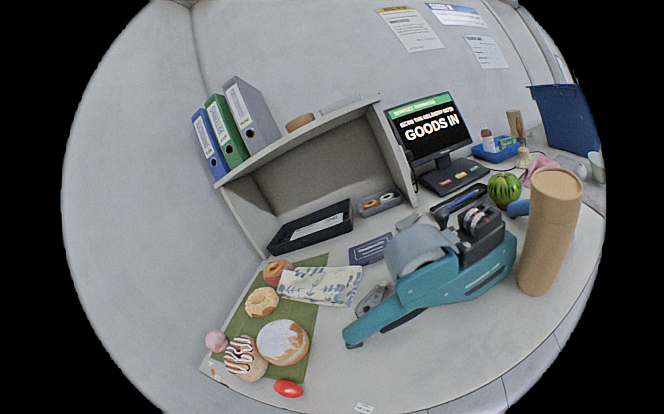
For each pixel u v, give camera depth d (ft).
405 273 0.467
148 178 0.914
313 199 2.363
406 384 0.334
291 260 1.692
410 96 1.820
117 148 0.543
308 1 1.303
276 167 2.252
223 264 1.518
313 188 2.309
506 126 1.669
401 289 0.447
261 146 1.449
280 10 1.380
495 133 1.765
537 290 0.259
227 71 1.816
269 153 1.520
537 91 0.602
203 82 1.849
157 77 0.902
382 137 1.589
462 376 0.239
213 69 1.788
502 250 0.418
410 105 1.584
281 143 1.426
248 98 1.375
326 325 0.805
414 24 1.336
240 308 1.188
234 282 1.542
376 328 0.544
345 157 2.134
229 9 1.248
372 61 1.698
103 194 0.400
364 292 0.939
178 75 1.279
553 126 0.603
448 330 0.470
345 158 2.138
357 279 1.055
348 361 0.544
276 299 1.104
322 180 2.261
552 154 0.716
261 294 1.184
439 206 1.303
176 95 1.295
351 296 0.947
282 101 1.988
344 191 2.286
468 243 0.435
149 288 0.630
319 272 1.237
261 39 1.616
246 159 1.575
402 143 1.670
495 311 0.389
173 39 0.935
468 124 1.817
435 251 0.443
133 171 0.744
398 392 0.312
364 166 2.151
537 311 0.207
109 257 0.360
